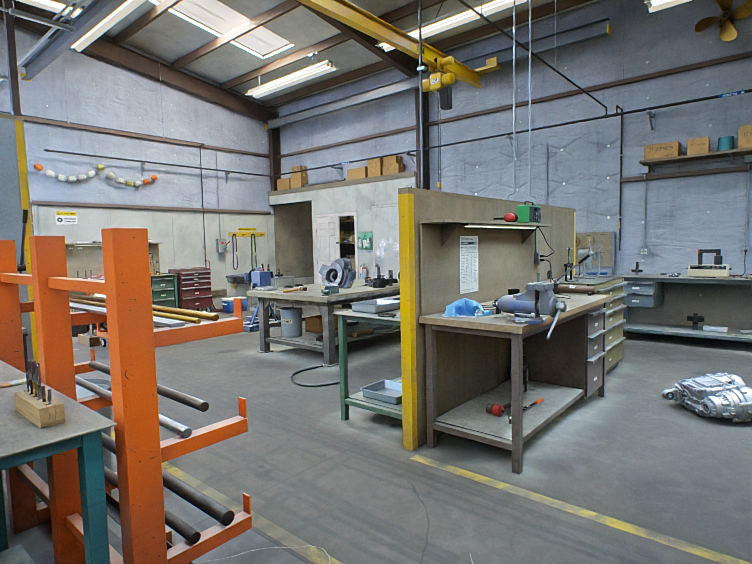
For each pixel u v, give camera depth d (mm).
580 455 3072
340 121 10562
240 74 10265
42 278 1801
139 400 1392
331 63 8612
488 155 8343
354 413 3936
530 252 4534
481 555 2113
